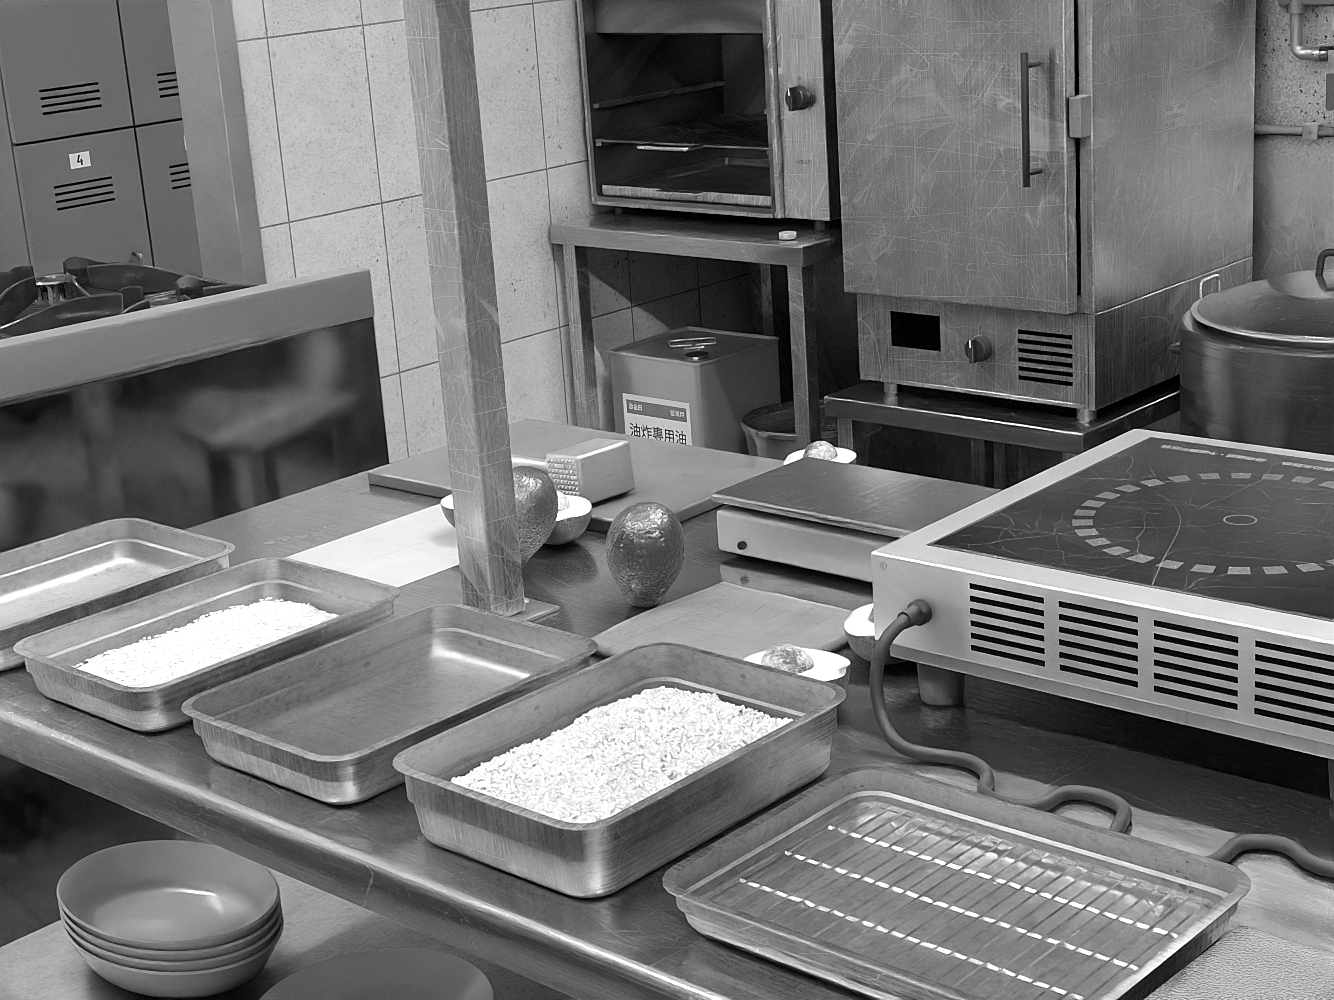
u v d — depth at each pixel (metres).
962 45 3.237
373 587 1.828
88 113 4.595
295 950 2.005
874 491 1.935
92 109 4.601
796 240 3.575
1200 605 1.418
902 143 3.360
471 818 1.375
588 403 3.987
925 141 3.329
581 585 1.926
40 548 2.013
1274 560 1.492
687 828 1.378
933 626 1.551
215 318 2.768
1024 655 1.502
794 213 3.664
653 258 4.154
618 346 4.117
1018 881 1.321
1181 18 3.307
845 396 3.581
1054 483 1.706
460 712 1.536
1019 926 1.267
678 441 3.938
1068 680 1.483
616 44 3.938
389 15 3.575
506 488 1.817
